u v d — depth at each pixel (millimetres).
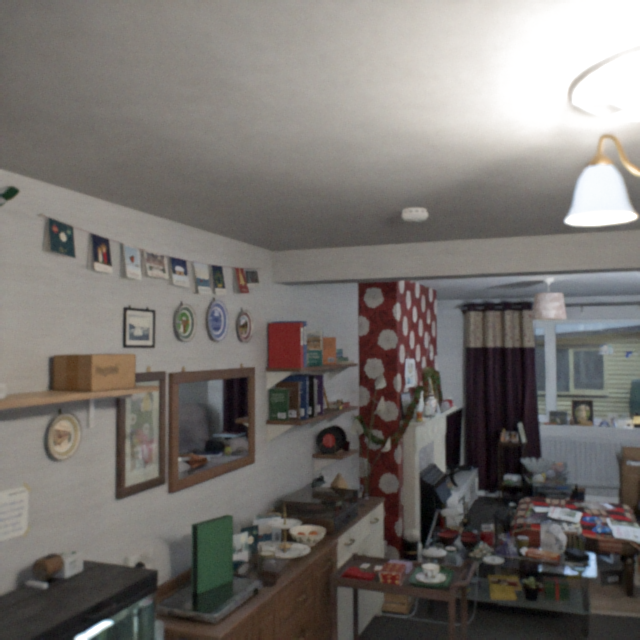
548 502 5817
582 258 3349
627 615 4579
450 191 2434
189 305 3057
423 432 5728
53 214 2309
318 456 4462
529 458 7854
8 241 2125
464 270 3556
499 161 2037
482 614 4609
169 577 2918
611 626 4404
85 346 2447
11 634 1727
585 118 1651
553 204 2669
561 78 1402
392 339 5371
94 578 2140
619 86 1384
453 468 7596
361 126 1704
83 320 2440
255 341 3732
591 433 7816
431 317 6615
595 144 1867
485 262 3518
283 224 3084
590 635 4270
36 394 2076
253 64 1324
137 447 2705
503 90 1466
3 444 2093
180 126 1697
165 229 2936
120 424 2592
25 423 2177
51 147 1871
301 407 3903
